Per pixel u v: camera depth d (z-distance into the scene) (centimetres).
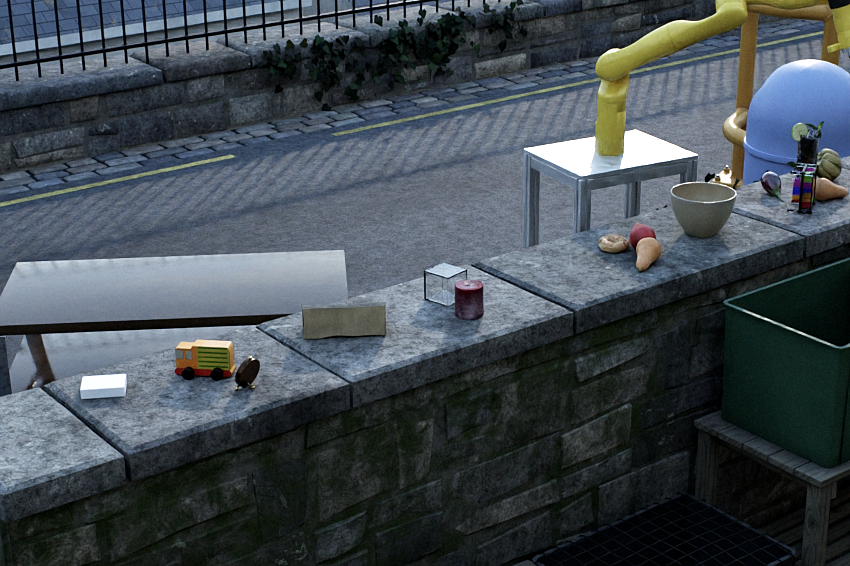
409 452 358.6
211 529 329.4
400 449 356.4
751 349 398.7
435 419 361.0
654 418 410.1
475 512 378.3
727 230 428.3
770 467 402.5
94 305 516.8
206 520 327.2
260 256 559.7
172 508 320.9
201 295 524.3
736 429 408.6
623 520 398.6
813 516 387.9
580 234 426.6
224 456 325.3
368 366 344.9
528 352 372.6
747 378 402.5
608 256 409.8
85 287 532.5
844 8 451.4
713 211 415.1
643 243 402.4
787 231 427.1
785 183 468.0
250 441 326.4
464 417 365.4
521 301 380.7
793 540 439.5
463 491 373.5
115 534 313.8
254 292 526.3
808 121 555.6
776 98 562.3
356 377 340.4
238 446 327.5
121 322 504.3
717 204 414.4
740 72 756.7
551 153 492.2
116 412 324.7
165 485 318.5
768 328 392.0
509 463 380.3
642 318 395.2
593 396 392.2
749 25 746.7
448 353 354.3
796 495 462.1
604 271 399.6
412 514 365.2
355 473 349.6
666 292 395.6
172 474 318.8
